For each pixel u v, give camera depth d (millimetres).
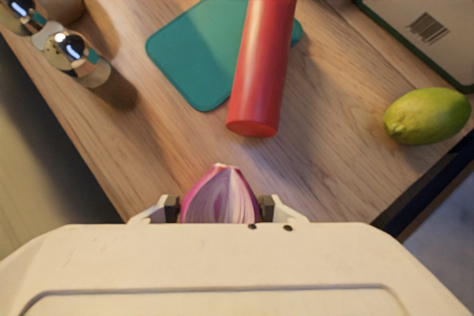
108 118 211
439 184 276
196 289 73
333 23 235
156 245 91
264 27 169
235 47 224
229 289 74
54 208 182
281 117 212
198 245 92
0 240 129
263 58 163
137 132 208
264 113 155
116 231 99
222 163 203
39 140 225
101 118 211
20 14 139
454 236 237
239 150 205
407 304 68
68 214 191
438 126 159
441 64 214
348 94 218
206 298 71
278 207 138
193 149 205
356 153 205
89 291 71
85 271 78
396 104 182
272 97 160
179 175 200
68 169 235
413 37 217
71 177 230
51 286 72
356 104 215
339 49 228
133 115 212
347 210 194
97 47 227
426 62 223
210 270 79
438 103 159
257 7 178
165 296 71
